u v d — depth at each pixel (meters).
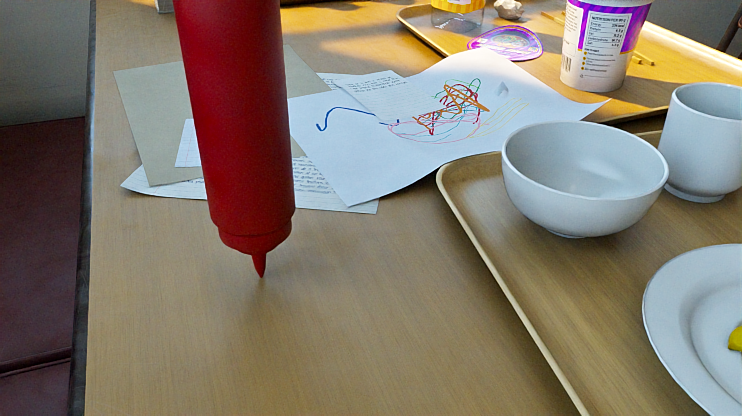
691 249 0.466
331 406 0.354
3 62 1.215
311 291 0.433
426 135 0.618
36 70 1.241
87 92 0.705
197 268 0.452
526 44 0.811
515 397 0.360
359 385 0.366
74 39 1.232
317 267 0.454
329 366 0.378
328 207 0.516
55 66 1.248
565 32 0.690
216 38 0.319
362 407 0.354
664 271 0.414
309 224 0.497
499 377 0.372
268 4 0.323
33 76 1.245
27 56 1.222
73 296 0.848
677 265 0.420
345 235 0.485
